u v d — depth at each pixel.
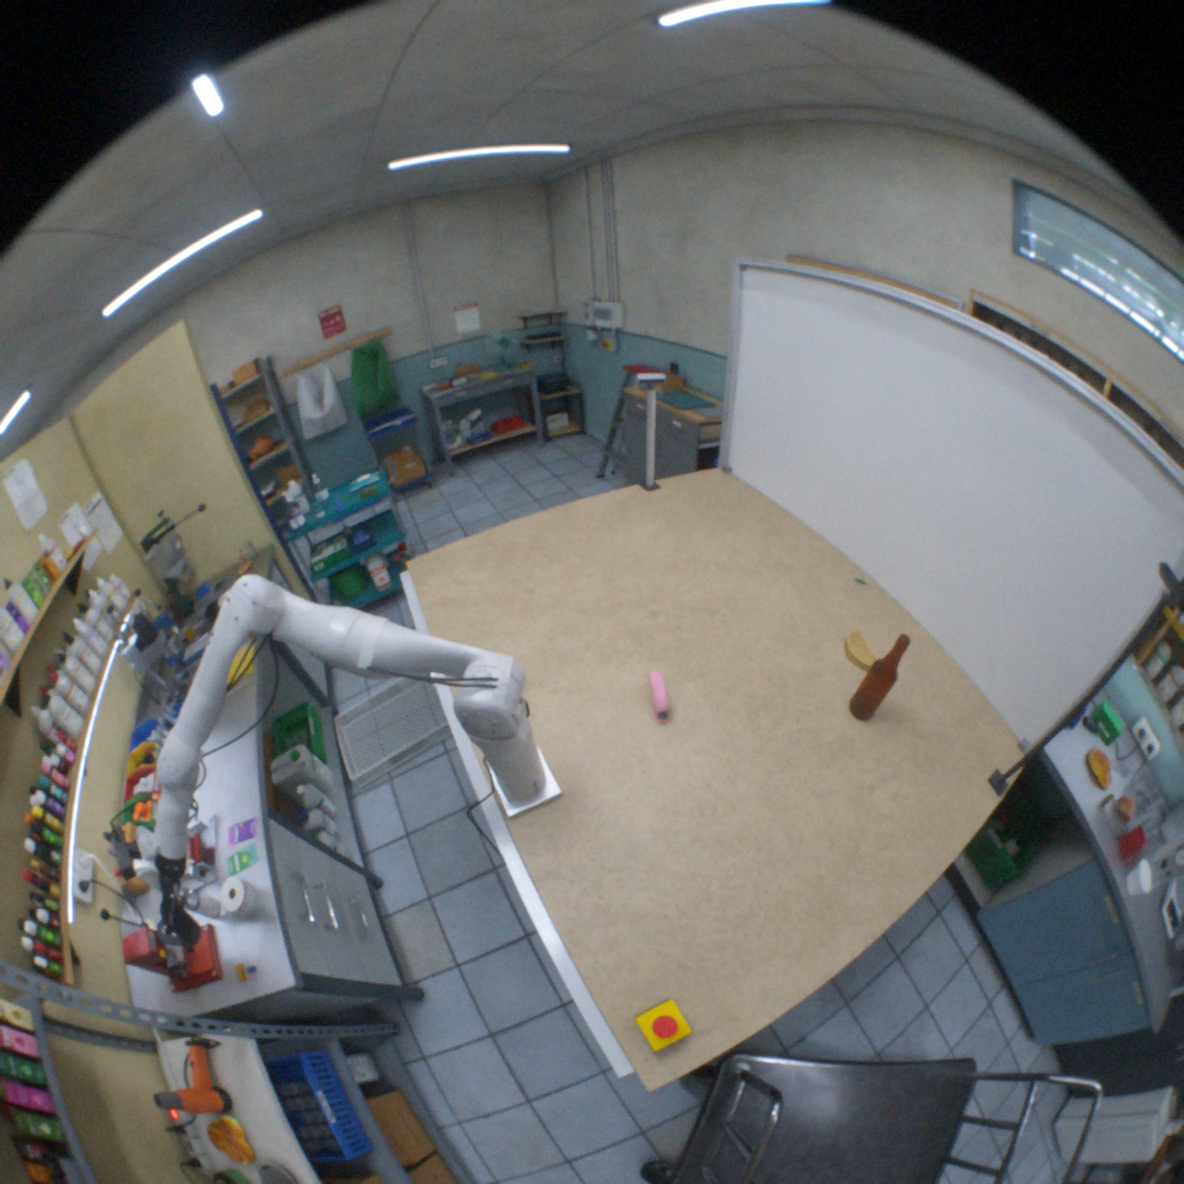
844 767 0.896
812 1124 0.877
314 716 1.881
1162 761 0.611
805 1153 0.816
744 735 0.953
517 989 1.455
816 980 0.667
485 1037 1.349
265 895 0.827
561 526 1.404
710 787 0.893
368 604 2.627
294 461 2.916
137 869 0.682
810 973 0.676
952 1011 1.192
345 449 3.190
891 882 0.749
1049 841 1.173
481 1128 1.135
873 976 1.360
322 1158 0.611
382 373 2.624
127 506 1.011
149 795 0.928
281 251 1.235
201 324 1.329
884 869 0.765
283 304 1.704
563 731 0.979
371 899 1.479
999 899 1.230
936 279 0.632
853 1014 1.289
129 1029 0.465
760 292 0.897
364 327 2.325
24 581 0.374
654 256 1.709
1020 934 1.063
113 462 0.803
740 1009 0.656
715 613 1.153
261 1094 0.540
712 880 0.791
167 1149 0.277
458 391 2.927
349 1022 1.345
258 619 0.528
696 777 0.906
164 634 1.032
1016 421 0.503
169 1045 0.542
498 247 2.172
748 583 1.217
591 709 1.006
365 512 3.361
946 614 1.016
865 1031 1.240
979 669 0.968
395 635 0.596
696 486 1.537
